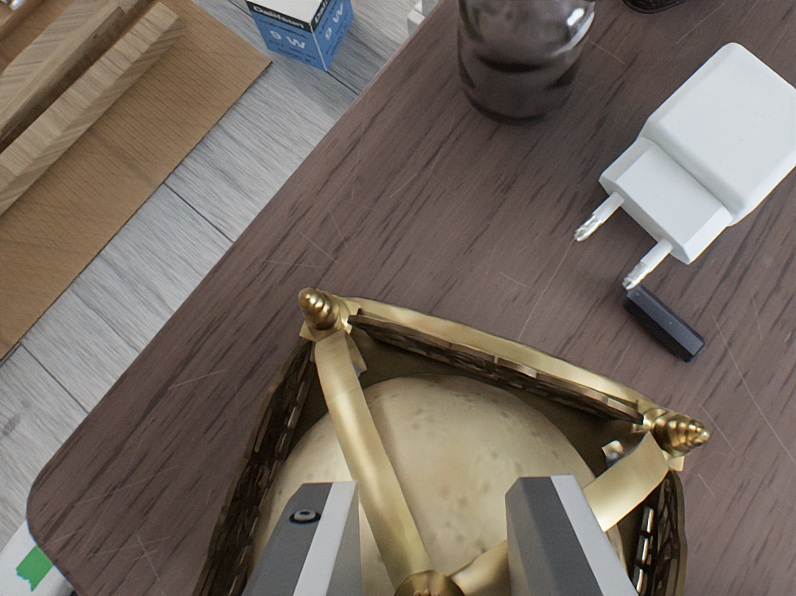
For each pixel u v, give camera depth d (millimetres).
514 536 97
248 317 268
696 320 258
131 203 859
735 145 256
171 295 819
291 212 282
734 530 233
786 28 299
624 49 300
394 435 128
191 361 263
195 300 272
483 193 280
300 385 160
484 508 119
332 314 162
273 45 913
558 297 264
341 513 100
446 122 293
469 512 118
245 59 923
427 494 120
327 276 272
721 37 299
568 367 172
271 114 897
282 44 897
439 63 303
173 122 895
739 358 252
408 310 181
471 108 294
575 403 155
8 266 839
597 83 295
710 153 256
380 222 279
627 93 292
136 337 804
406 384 142
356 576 105
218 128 894
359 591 108
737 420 245
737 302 259
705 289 262
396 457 125
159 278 827
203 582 127
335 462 128
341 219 280
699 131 259
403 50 306
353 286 270
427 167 286
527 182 281
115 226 849
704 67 270
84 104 872
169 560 239
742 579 228
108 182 871
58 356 801
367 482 118
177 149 881
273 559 87
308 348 158
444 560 114
